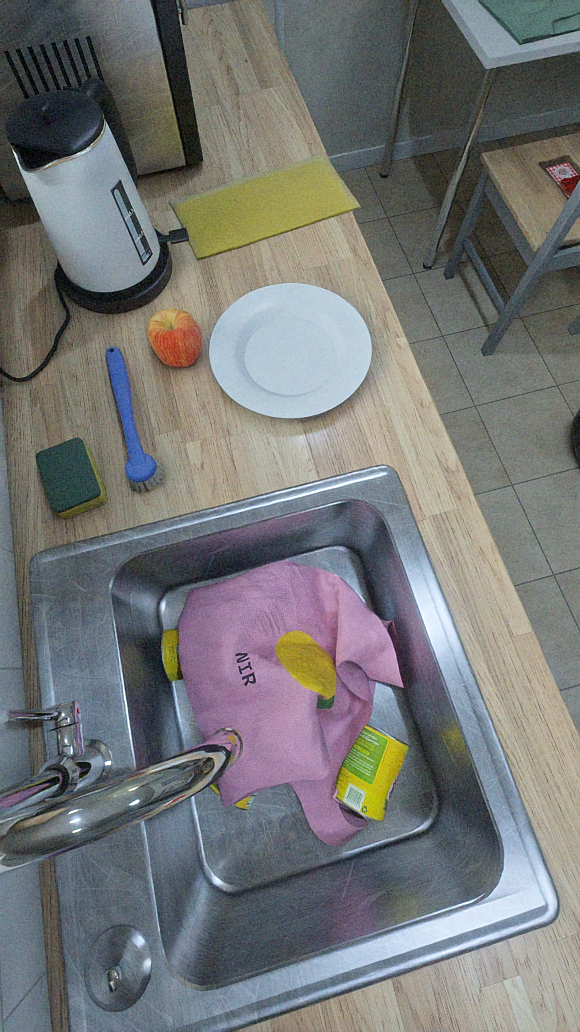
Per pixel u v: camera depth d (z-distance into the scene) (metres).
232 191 0.809
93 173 0.567
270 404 0.647
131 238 0.654
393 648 0.648
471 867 0.525
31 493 0.634
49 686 0.549
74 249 0.640
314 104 1.839
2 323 0.728
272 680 0.579
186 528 0.611
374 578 0.718
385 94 1.873
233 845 0.642
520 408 1.700
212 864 0.635
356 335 0.683
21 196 0.793
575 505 1.575
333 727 0.662
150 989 0.457
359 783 0.600
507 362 1.765
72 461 0.613
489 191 1.517
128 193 0.622
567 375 1.742
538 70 1.941
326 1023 0.449
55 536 0.613
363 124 1.957
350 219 0.788
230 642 0.600
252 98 0.894
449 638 0.560
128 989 0.452
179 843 0.583
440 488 0.627
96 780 0.501
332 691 0.601
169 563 0.662
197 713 0.610
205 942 0.521
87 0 0.600
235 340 0.688
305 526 0.671
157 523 0.613
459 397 1.719
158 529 0.610
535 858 0.486
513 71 1.919
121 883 0.486
